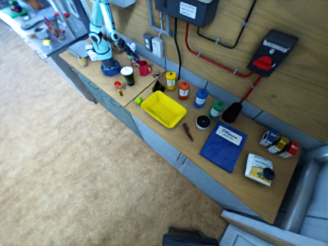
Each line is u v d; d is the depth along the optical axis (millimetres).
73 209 1467
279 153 807
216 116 892
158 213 1432
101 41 963
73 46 1319
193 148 844
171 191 1526
